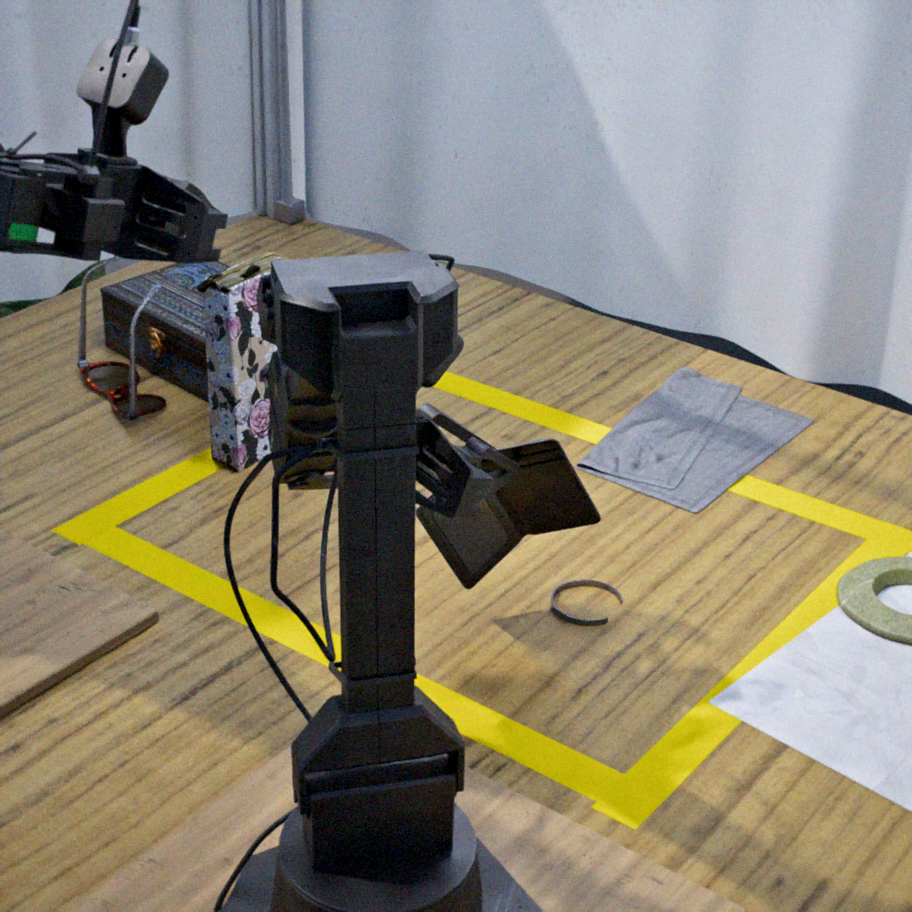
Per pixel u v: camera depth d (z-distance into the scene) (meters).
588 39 1.889
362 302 0.918
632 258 1.951
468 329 1.947
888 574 1.508
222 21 2.098
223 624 1.433
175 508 1.592
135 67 1.135
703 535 1.577
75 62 1.956
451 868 1.053
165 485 1.627
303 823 1.067
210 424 1.648
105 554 1.521
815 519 1.607
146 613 1.422
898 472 1.689
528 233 2.043
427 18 1.992
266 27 2.097
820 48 1.716
